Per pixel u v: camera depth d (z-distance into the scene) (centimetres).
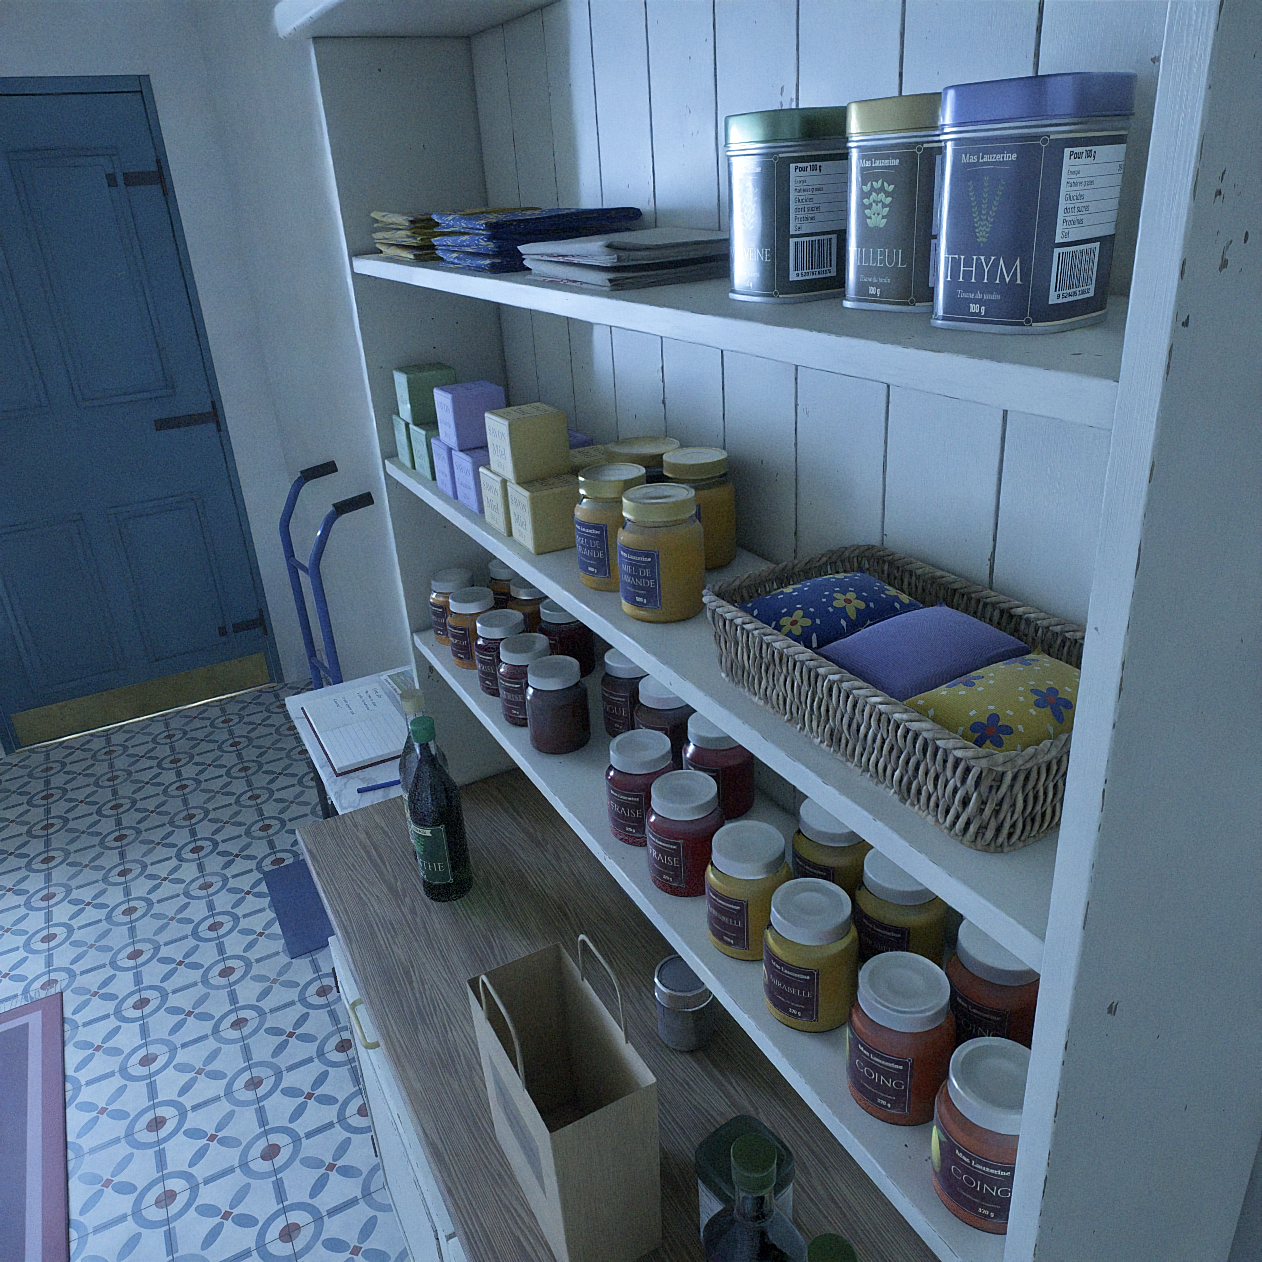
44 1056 234.1
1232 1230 68.6
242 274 349.4
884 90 70.7
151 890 288.9
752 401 94.0
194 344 350.4
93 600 362.0
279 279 300.6
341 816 161.6
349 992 155.4
